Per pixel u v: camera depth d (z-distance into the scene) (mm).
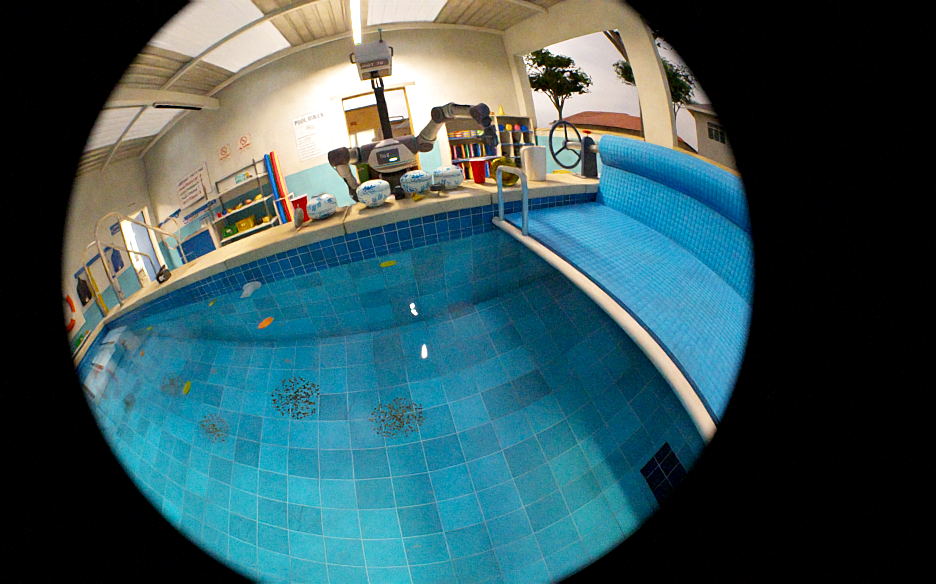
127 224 2542
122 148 1118
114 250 1526
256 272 858
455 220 891
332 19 1666
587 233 634
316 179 3433
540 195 866
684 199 366
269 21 1122
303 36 1868
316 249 860
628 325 306
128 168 1653
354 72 2684
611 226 650
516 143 3158
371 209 889
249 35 1215
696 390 103
